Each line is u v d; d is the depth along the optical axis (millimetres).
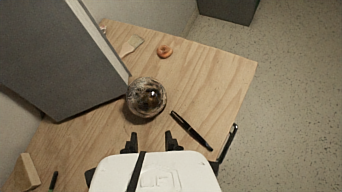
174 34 1205
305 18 1125
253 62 412
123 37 570
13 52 330
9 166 545
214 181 119
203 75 442
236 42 1233
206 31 1338
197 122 410
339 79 951
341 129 876
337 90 937
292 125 958
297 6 1170
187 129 401
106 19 631
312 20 1105
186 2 1163
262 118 1026
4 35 304
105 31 596
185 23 1280
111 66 398
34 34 312
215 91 420
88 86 429
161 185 114
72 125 524
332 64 986
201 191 108
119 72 443
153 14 915
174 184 114
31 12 284
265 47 1154
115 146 456
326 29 1059
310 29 1091
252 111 1058
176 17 1133
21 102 505
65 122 537
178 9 1112
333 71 973
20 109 509
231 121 387
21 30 302
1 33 301
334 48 1010
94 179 120
